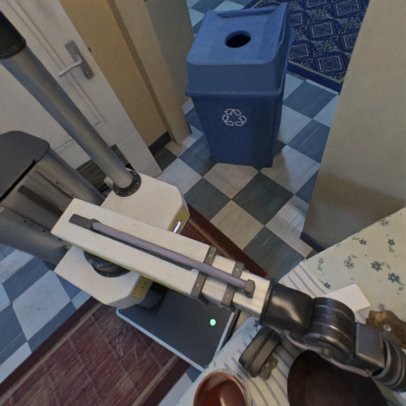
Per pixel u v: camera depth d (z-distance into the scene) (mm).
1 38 440
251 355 586
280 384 648
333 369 639
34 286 1899
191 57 1389
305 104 2196
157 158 2242
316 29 2598
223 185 1984
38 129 1392
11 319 1819
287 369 658
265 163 1922
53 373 1606
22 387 1613
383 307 682
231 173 2021
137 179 825
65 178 702
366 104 725
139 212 773
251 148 1809
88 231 589
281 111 2003
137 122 1981
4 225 609
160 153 2262
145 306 1363
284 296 461
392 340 516
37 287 1890
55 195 691
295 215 1763
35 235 679
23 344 1728
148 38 1585
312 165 1916
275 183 1905
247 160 1945
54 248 742
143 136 2092
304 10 2772
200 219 1881
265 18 1465
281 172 1938
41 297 1848
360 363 429
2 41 442
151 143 2189
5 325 1808
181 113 2093
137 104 1897
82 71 1324
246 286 440
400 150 749
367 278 718
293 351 673
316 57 2422
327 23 2604
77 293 1809
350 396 618
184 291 490
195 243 525
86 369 1576
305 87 2284
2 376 1669
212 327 1309
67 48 1231
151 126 2091
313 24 2642
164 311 1390
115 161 723
